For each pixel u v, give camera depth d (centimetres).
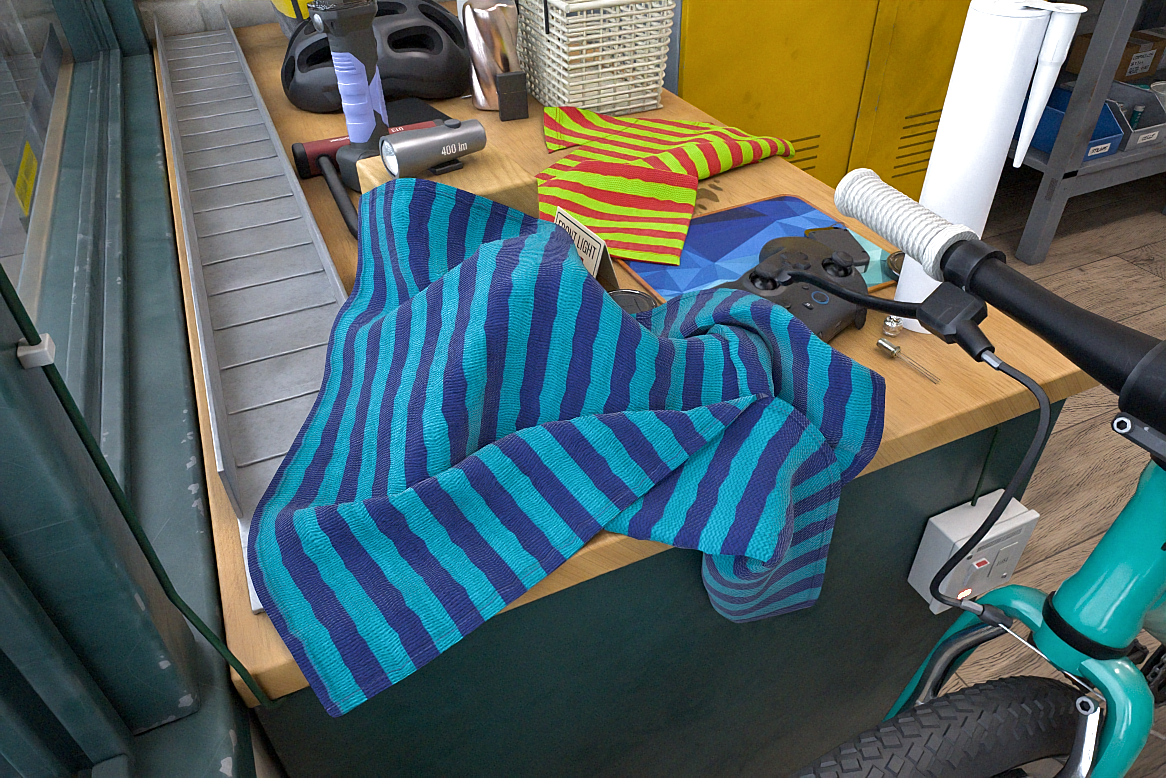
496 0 99.7
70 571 32.3
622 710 63.5
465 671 51.7
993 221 198.3
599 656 57.5
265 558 46.5
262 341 65.0
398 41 105.6
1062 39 50.7
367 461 50.8
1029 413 64.0
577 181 84.1
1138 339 37.4
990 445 63.5
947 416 56.9
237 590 46.0
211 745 38.8
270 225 81.1
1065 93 180.8
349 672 42.6
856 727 88.0
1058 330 40.3
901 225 49.5
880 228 51.3
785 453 50.4
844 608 69.9
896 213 50.1
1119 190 210.6
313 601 44.6
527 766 62.1
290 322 67.1
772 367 56.7
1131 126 180.4
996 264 44.5
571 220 70.6
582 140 97.8
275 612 44.0
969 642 49.5
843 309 62.8
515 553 47.1
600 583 52.5
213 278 73.0
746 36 130.6
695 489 50.0
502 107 102.8
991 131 54.5
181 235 80.7
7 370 27.4
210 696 40.9
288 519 47.3
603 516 48.1
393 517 46.4
